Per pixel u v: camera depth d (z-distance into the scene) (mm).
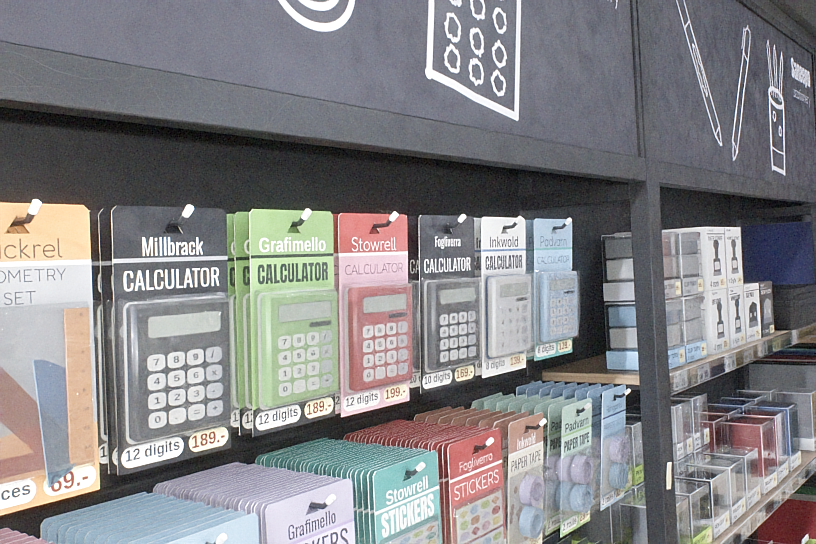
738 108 1686
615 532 1443
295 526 735
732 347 1659
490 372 1005
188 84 609
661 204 1969
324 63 731
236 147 954
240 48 656
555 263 1133
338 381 812
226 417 666
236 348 725
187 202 898
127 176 841
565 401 1164
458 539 917
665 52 1380
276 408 723
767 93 1862
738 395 2195
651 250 1282
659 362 1289
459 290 924
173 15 607
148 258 624
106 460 637
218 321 658
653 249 1289
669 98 1385
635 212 1293
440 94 868
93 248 626
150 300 626
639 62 1281
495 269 1010
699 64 1510
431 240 905
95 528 681
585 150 1119
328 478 800
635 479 1497
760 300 1829
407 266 879
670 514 1300
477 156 909
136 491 801
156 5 596
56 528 699
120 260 606
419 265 890
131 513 723
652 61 1317
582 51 1135
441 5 876
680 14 1443
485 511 961
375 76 786
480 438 962
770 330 1882
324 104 722
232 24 651
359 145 763
